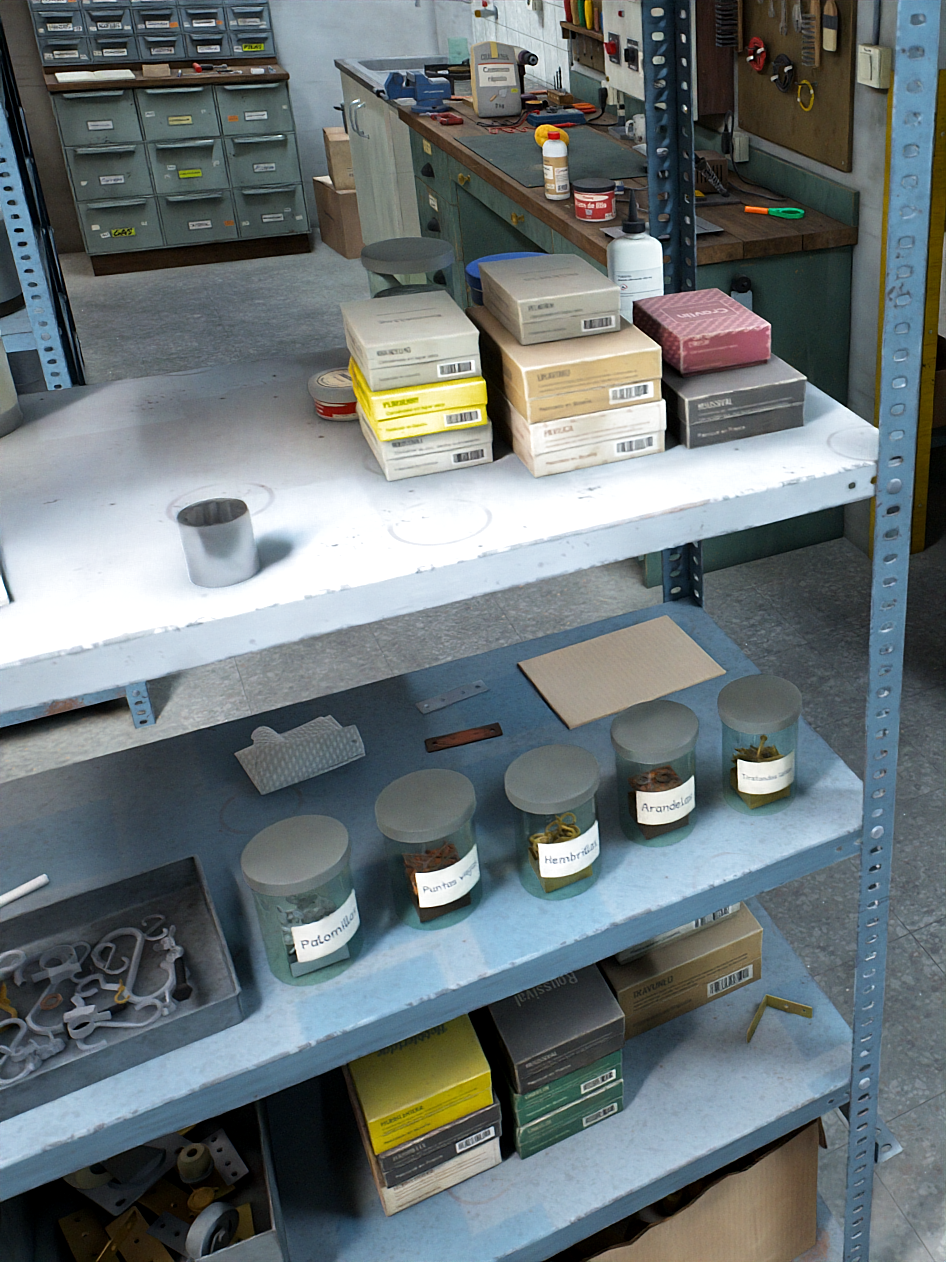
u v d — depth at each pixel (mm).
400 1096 1265
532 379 1040
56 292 3042
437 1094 1270
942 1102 1994
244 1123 1394
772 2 3271
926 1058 2066
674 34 1399
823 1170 1884
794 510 1107
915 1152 1916
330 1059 1069
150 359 4623
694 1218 1506
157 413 1169
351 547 964
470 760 1384
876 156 3086
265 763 1318
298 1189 1331
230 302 5208
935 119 3038
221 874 1219
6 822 1271
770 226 3192
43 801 1300
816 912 2341
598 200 3148
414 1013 1098
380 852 1254
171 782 1333
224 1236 1221
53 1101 996
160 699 2833
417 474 1072
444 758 1385
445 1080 1284
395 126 4897
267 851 1081
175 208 5469
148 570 923
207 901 1157
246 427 1149
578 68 4657
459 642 3078
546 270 1141
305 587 911
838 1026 1542
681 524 1049
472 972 1126
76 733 2716
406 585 940
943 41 2967
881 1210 1832
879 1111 1976
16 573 913
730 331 1166
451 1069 1295
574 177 3564
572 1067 1352
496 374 1115
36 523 978
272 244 5761
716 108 3640
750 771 1294
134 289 5308
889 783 1307
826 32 3071
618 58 3943
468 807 1141
